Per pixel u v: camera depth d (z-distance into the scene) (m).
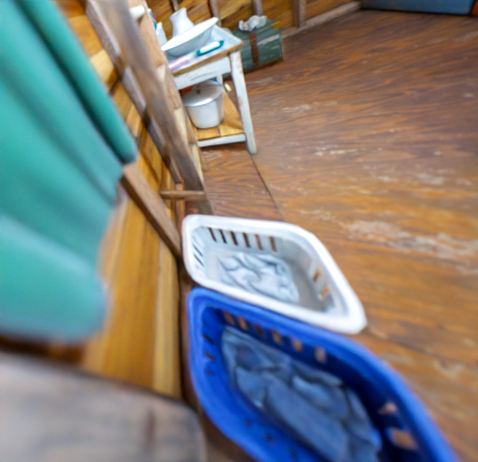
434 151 0.644
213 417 0.397
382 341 0.449
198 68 0.859
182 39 1.146
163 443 0.340
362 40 1.212
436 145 0.653
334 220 0.653
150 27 0.724
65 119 0.259
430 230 0.529
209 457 0.459
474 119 0.649
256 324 0.575
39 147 0.207
